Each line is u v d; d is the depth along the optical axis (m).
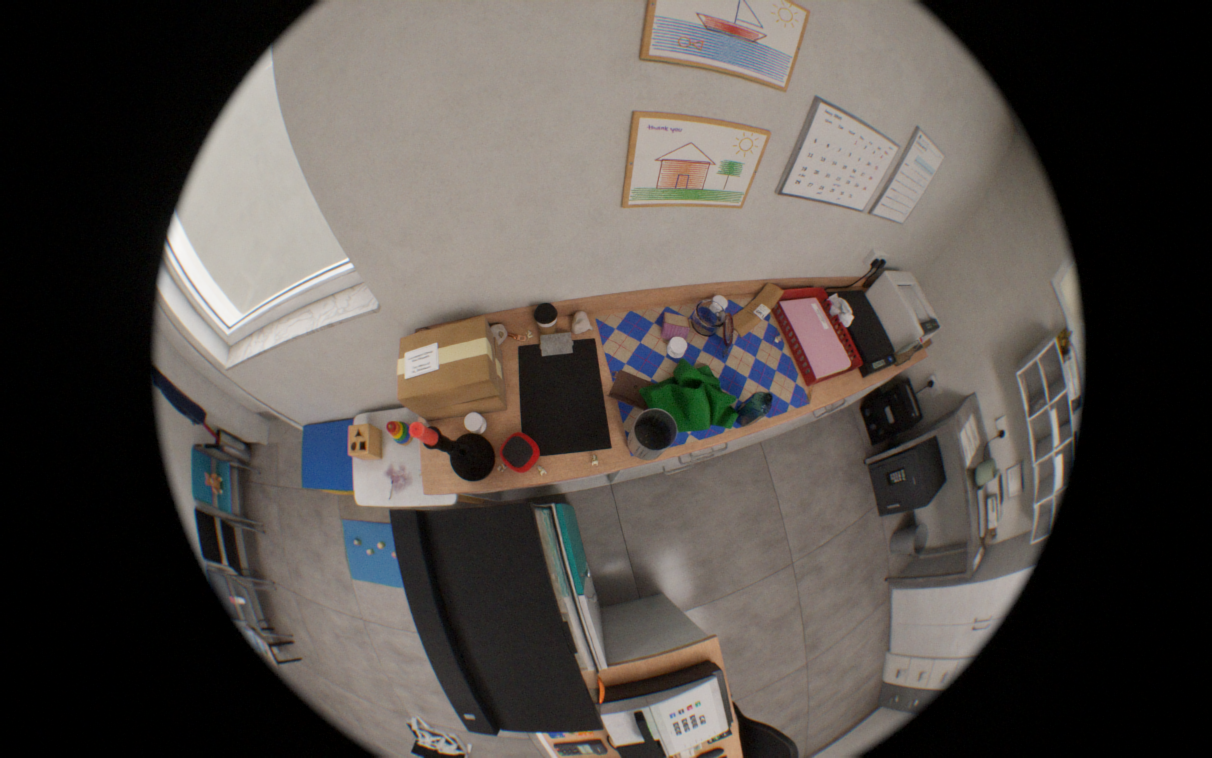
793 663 0.993
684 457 1.155
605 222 0.707
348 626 0.808
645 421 0.812
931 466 1.181
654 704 0.422
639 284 0.951
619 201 0.659
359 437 1.004
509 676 0.330
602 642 0.734
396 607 1.032
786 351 0.985
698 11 0.250
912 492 1.212
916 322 0.899
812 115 0.450
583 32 0.290
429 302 0.773
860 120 0.434
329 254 1.494
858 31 0.191
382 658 0.763
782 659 1.027
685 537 1.470
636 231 0.754
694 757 0.314
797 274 1.073
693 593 1.311
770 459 1.702
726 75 0.389
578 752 0.334
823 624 1.128
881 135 0.460
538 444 0.784
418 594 0.373
